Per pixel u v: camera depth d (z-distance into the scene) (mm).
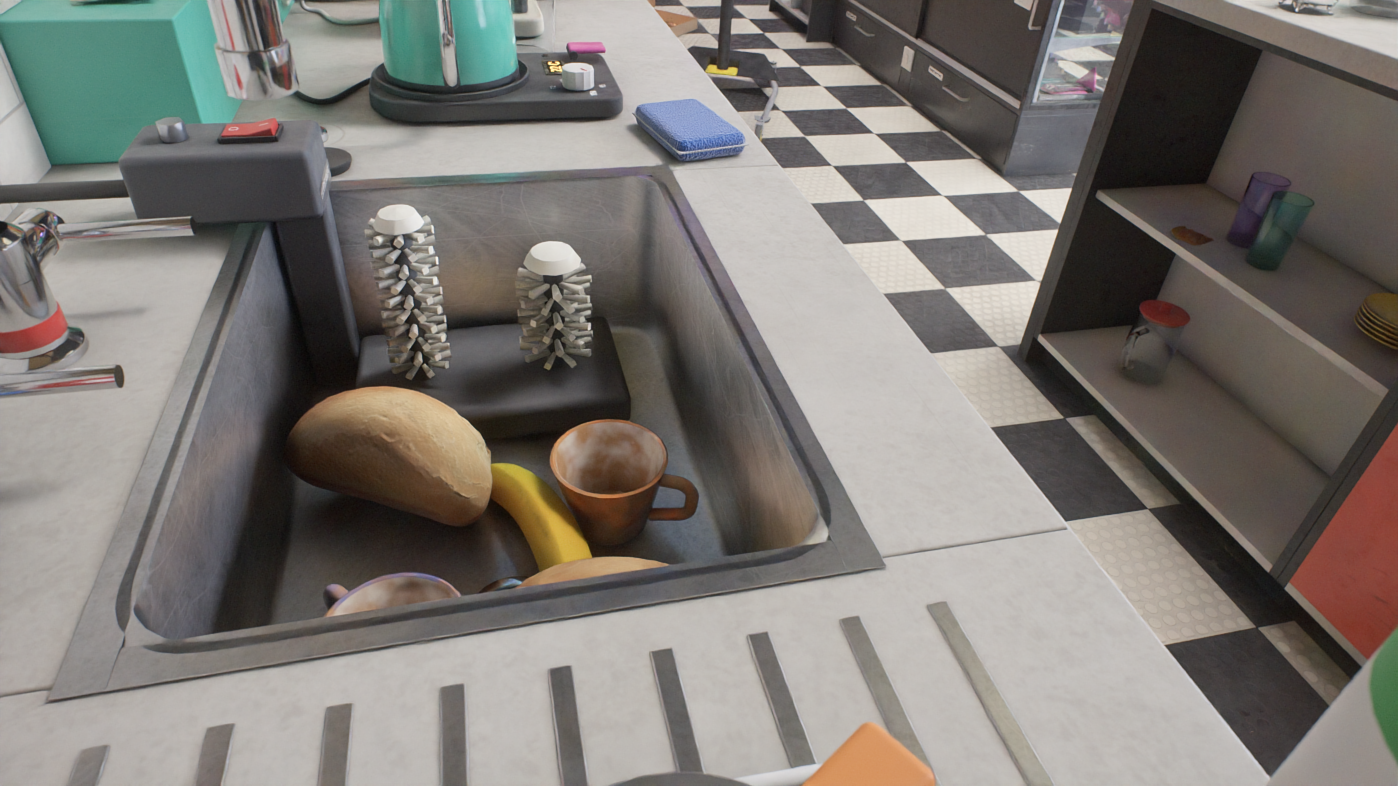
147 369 495
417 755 316
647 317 820
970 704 344
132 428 454
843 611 378
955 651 363
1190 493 1696
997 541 417
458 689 337
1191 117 1843
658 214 741
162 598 391
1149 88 1776
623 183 749
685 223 676
